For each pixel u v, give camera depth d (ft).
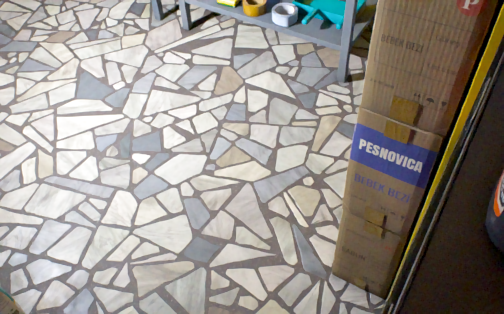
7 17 8.314
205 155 6.129
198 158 6.096
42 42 7.814
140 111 6.687
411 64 2.780
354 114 6.517
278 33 7.765
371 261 4.432
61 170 6.039
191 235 5.366
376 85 3.020
